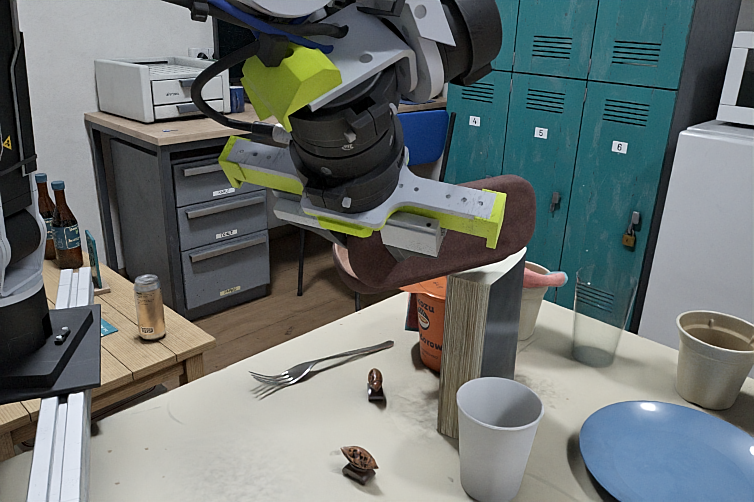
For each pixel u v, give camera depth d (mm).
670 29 1828
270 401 663
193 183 2137
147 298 1321
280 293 2589
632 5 1889
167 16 2473
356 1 325
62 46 2227
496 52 320
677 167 1758
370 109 284
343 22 302
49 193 2339
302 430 619
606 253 2153
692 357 661
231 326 2311
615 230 2109
